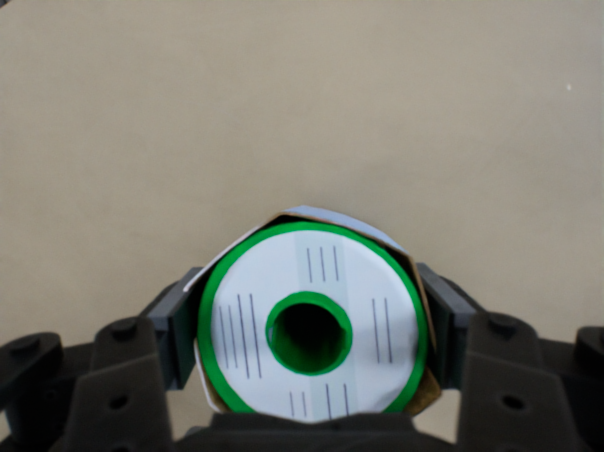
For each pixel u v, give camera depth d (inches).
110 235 6.30
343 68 5.40
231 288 3.52
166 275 6.20
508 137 5.13
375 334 3.34
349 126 5.47
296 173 5.67
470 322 2.69
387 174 5.45
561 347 2.62
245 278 3.49
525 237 5.22
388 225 5.52
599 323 5.18
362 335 3.36
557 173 5.07
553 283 5.22
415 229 5.46
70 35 6.05
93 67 6.04
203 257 6.06
